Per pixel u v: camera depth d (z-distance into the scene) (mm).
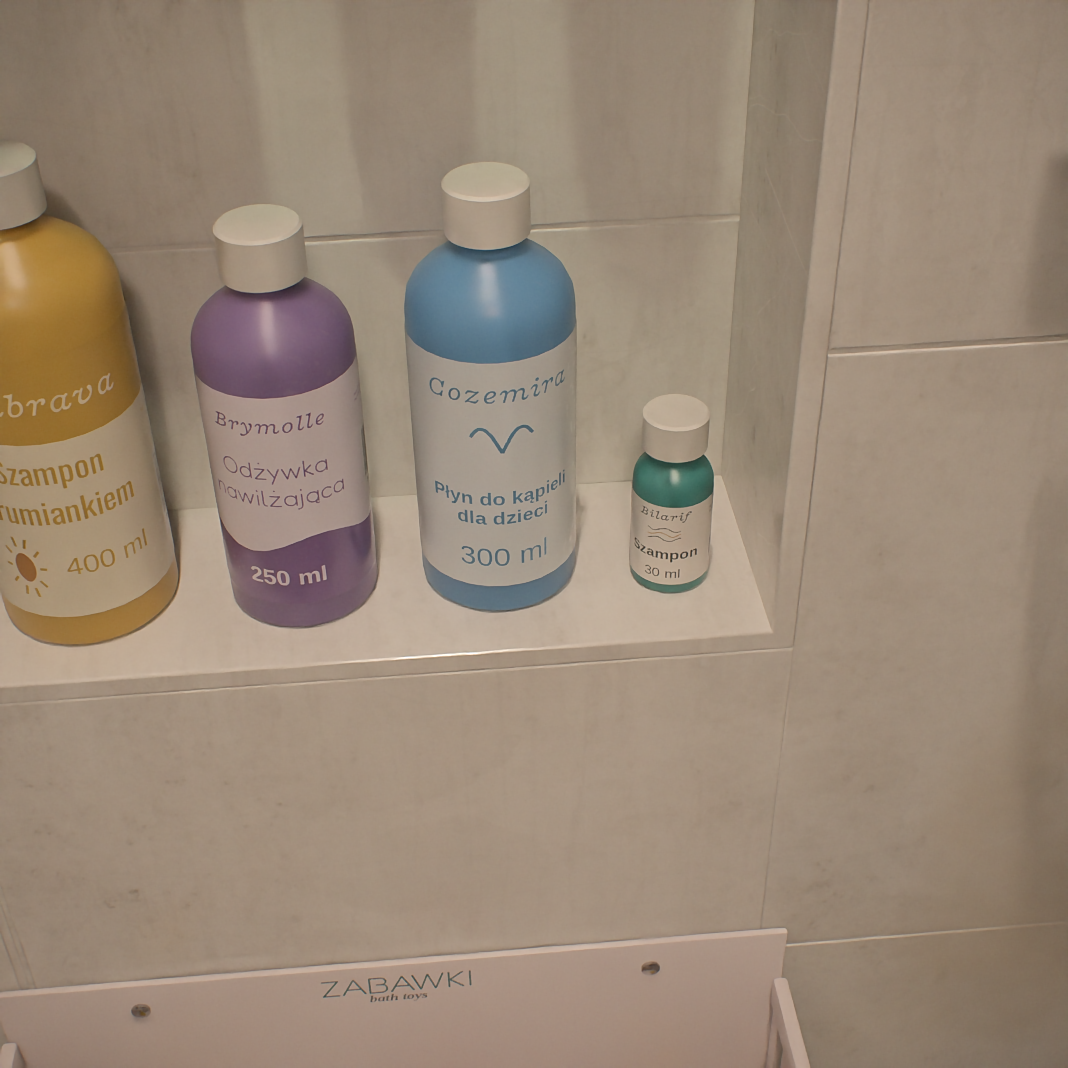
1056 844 654
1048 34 437
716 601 580
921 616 568
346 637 567
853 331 491
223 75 524
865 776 618
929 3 428
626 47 531
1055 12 433
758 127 534
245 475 530
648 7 523
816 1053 732
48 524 529
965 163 459
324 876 626
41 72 518
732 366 606
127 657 560
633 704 582
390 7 515
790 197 495
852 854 646
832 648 574
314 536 546
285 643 565
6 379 494
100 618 558
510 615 576
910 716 599
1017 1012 726
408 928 650
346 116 537
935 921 679
